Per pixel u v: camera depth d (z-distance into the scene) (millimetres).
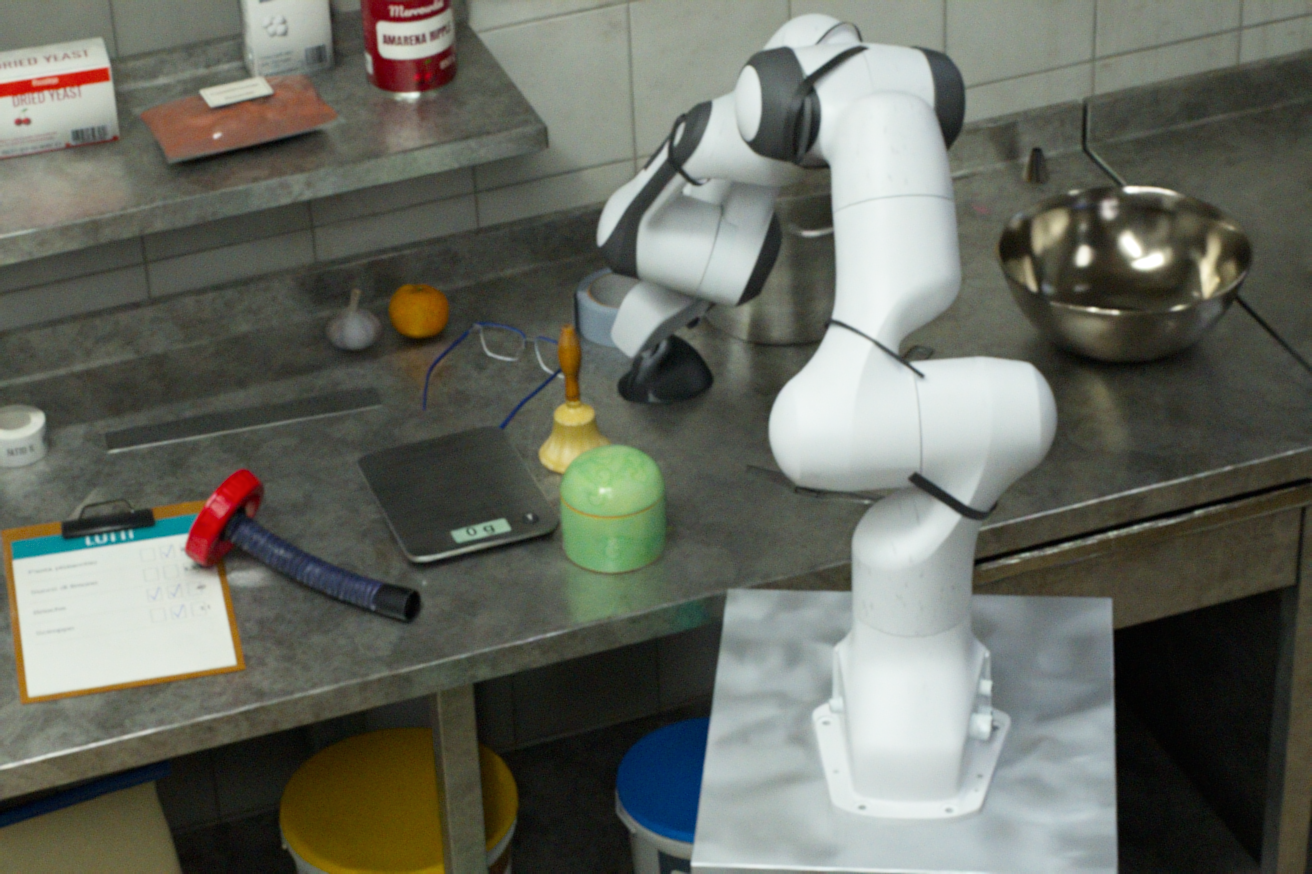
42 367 4048
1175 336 3858
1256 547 3872
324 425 3933
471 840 3727
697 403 3925
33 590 3691
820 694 3414
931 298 3147
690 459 3832
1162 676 4504
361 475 3817
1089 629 3476
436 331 4056
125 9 3877
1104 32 4310
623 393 3945
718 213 3624
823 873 3203
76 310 4055
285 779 4512
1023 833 3224
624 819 4161
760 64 3240
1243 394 3875
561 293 4141
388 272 4130
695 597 3622
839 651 3322
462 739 3651
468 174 4127
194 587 3678
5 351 4022
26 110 3754
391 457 3837
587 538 3646
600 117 4144
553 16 4053
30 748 3475
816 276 3966
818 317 3997
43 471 3888
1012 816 3245
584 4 4057
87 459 3903
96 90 3759
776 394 3931
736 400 3926
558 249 4188
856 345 3134
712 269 3613
